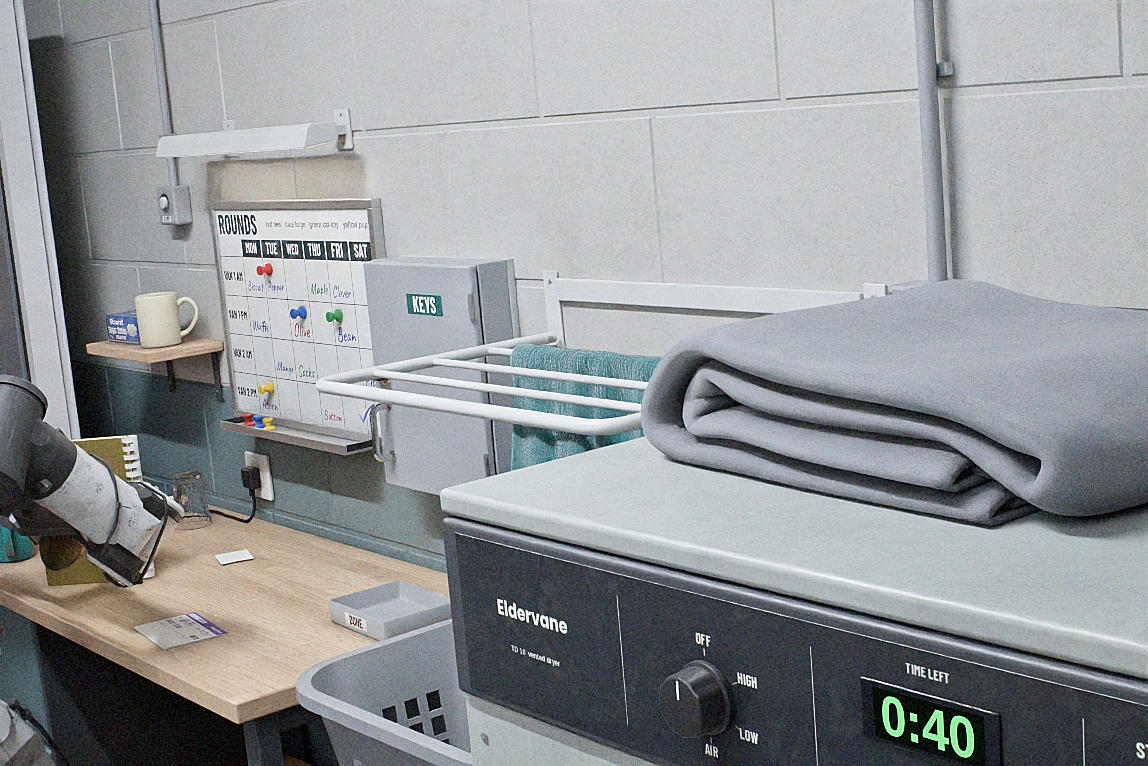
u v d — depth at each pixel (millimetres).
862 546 984
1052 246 1658
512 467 2180
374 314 2518
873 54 1791
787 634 962
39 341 3231
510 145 2314
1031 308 1263
